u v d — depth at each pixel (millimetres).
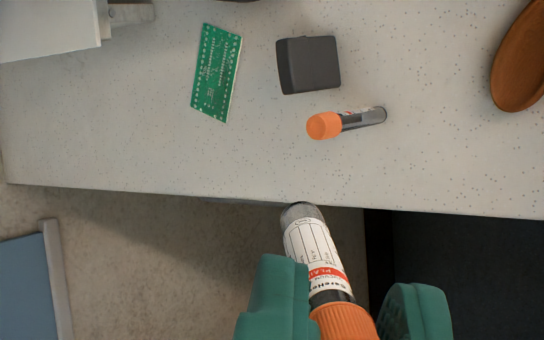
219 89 619
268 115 588
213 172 646
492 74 441
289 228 201
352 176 542
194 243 1159
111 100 729
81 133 776
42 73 807
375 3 501
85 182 788
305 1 542
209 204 1178
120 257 1054
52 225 945
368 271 1518
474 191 477
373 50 509
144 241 1085
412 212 1531
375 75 512
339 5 522
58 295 958
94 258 1021
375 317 1542
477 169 472
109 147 746
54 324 964
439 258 1506
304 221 200
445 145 485
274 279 153
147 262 1091
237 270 1235
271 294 149
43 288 949
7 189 918
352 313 155
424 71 485
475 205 478
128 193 1058
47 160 834
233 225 1221
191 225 1152
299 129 569
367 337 148
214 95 624
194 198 1154
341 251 1451
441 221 1487
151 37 669
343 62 529
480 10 451
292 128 574
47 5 605
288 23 557
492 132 460
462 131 475
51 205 966
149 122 694
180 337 1148
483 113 462
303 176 575
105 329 1041
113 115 731
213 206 1185
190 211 1149
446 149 485
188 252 1151
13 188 924
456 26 464
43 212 958
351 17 517
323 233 194
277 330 138
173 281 1131
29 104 838
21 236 929
